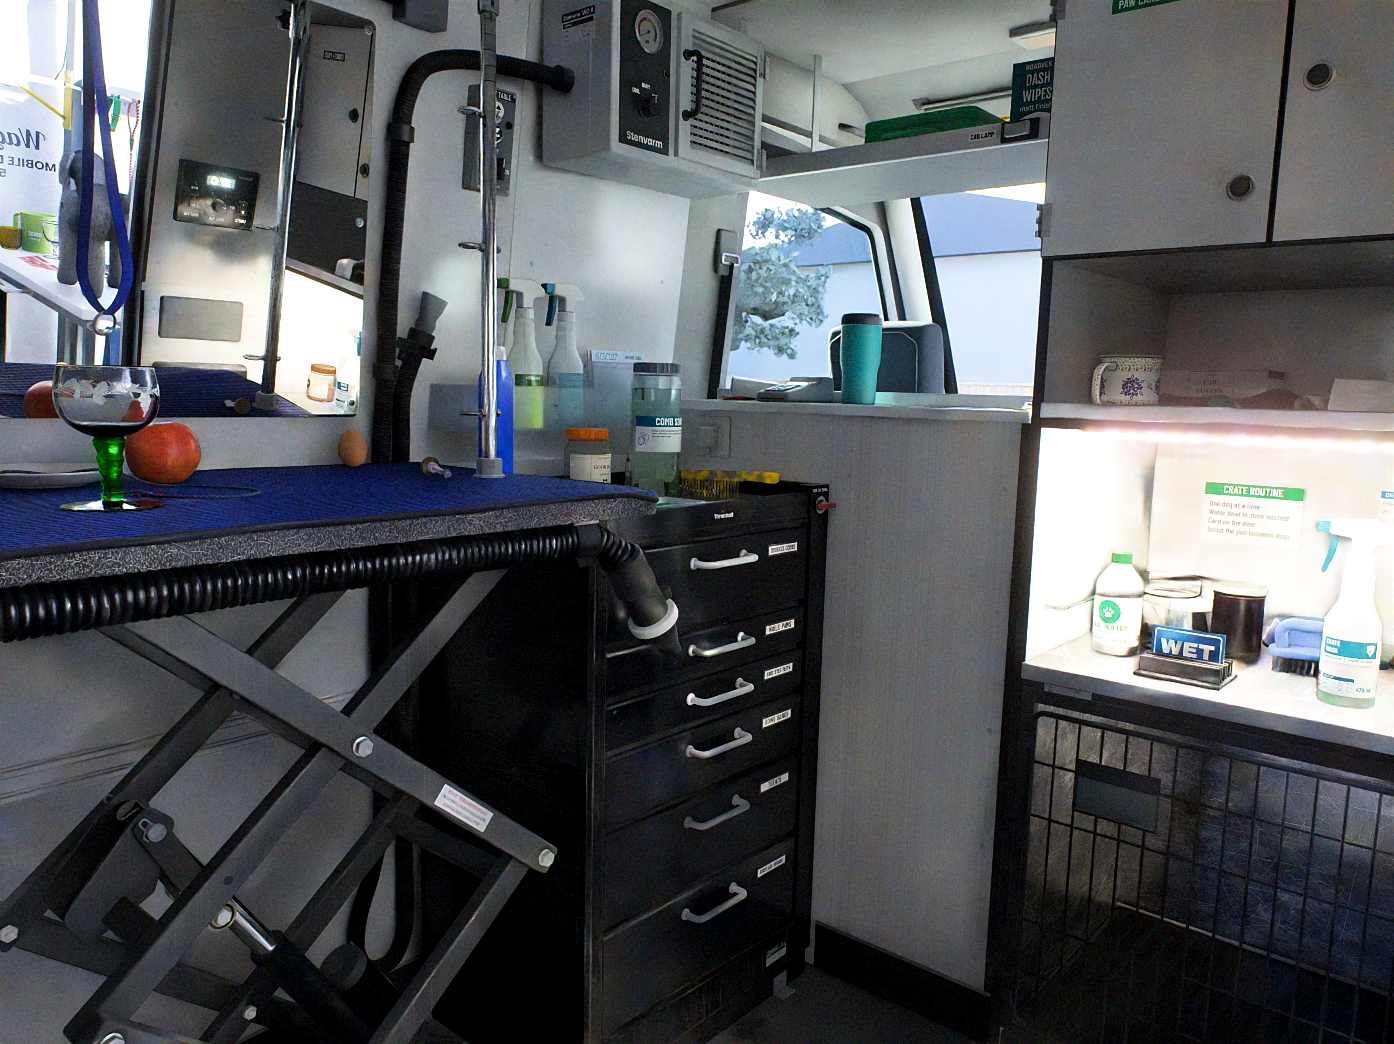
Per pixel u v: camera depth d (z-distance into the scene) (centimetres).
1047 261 157.6
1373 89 127.9
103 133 103.8
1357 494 184.6
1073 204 152.9
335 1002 134.8
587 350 199.4
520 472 195.0
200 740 132.0
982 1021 182.1
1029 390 1425.2
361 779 154.3
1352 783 135.9
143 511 100.0
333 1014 134.7
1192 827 207.8
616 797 156.3
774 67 232.1
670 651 138.3
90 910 108.9
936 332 206.3
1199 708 147.6
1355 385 137.9
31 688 135.6
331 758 116.3
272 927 165.8
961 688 179.7
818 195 222.0
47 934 123.3
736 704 177.2
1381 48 127.0
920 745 186.0
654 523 156.1
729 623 173.9
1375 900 188.1
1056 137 153.7
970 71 235.3
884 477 186.0
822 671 198.6
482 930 136.2
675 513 159.6
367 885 174.9
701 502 165.7
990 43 220.0
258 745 160.6
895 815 190.7
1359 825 188.7
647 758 160.8
